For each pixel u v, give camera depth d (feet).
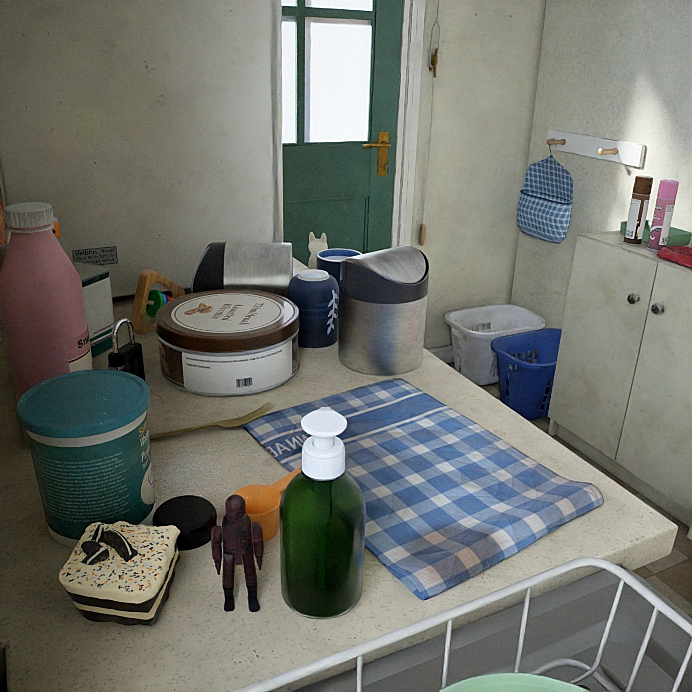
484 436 2.453
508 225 9.857
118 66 3.217
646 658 1.592
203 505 1.964
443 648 1.587
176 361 2.733
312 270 3.230
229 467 2.272
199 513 1.928
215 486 2.170
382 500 2.096
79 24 3.074
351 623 1.654
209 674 1.500
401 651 1.576
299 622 1.652
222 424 2.486
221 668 1.516
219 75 3.443
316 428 1.513
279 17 3.463
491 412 2.676
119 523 1.771
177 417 2.573
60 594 1.707
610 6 7.823
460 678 1.511
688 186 7.301
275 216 3.874
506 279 10.230
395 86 8.262
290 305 3.001
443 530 1.967
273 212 3.859
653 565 6.177
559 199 8.997
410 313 2.858
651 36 7.391
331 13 7.592
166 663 1.523
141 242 3.590
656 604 1.299
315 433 1.499
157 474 2.221
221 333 2.682
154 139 3.422
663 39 7.259
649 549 2.012
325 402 2.664
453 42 8.372
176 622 1.638
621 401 7.107
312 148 8.096
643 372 6.779
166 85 3.348
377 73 8.096
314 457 1.530
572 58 8.504
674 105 7.285
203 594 1.729
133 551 1.660
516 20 8.644
